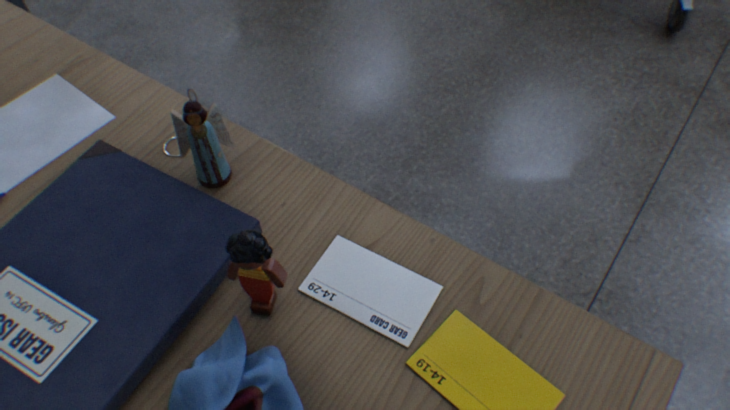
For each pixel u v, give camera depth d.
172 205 0.663
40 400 0.540
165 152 0.735
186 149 0.687
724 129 2.032
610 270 1.723
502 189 1.891
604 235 1.791
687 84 2.157
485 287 0.630
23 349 0.568
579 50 2.264
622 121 2.055
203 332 0.602
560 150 1.982
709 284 1.696
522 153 1.975
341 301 0.619
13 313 0.589
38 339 0.573
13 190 0.706
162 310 0.590
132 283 0.608
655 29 2.331
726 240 1.779
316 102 2.113
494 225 1.813
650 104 2.100
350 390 0.568
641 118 2.062
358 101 2.115
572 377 0.574
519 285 0.631
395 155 1.973
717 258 1.744
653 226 1.809
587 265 1.733
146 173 0.689
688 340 1.600
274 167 0.724
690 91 2.136
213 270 0.616
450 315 0.609
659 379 0.573
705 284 1.696
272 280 0.568
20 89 0.802
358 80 2.176
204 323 0.608
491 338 0.595
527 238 1.786
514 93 2.134
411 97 2.125
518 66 2.215
